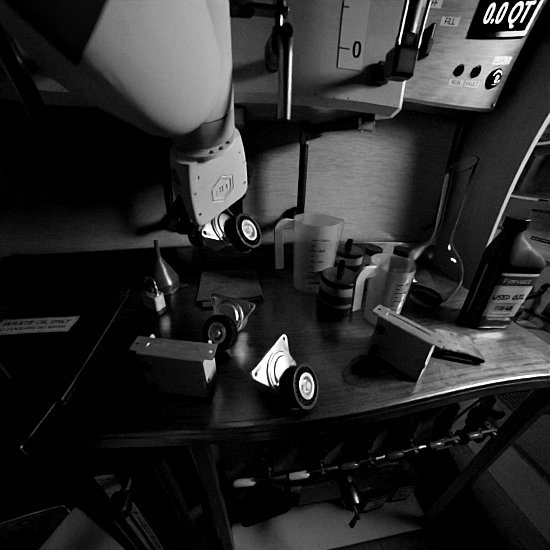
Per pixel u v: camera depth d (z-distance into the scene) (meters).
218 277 0.663
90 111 0.321
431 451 0.541
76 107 0.291
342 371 0.407
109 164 0.562
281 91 0.216
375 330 0.423
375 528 0.785
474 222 0.648
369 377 0.395
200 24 0.113
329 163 0.641
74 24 0.077
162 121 0.130
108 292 0.574
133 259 0.666
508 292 0.452
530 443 1.092
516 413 0.504
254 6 0.219
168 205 0.567
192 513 0.512
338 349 0.453
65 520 0.282
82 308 0.517
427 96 0.488
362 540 0.759
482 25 0.442
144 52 0.097
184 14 0.103
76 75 0.129
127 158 0.564
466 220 0.675
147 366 0.334
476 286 0.490
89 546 0.264
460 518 0.849
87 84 0.129
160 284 0.580
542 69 0.491
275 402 0.355
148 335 0.467
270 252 0.716
